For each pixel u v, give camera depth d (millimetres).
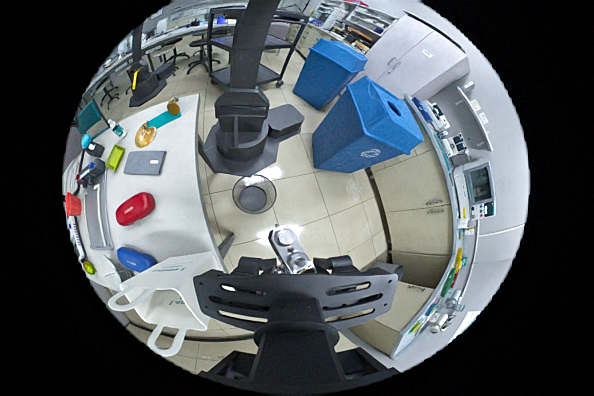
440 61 359
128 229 176
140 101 238
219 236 882
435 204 787
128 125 219
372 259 1254
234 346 405
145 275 91
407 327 229
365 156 938
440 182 727
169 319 58
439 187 741
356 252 1211
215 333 516
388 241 1382
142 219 207
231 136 266
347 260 108
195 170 296
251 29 87
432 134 689
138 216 183
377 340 349
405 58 669
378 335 363
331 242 1155
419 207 942
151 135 253
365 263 1213
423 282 774
